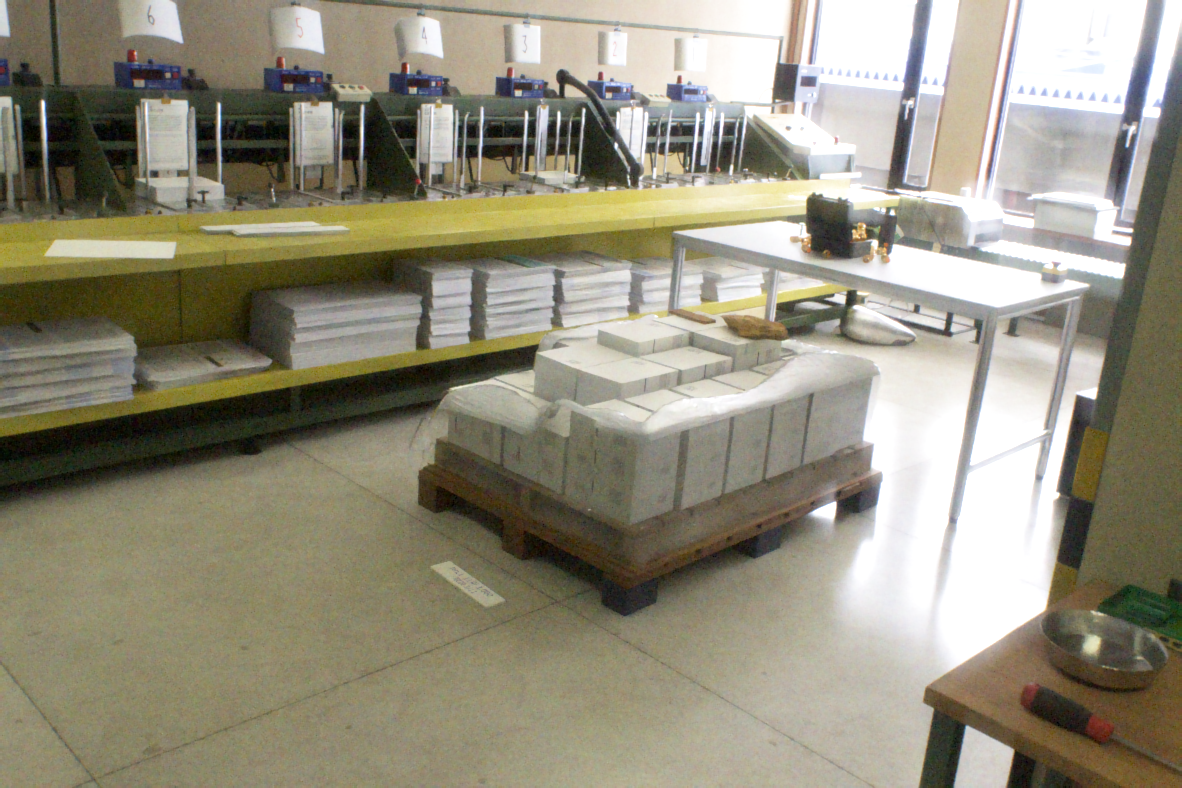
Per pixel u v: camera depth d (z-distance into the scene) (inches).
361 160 188.53
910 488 170.16
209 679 108.25
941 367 238.04
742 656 119.89
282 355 163.47
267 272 171.37
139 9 169.07
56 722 100.11
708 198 232.01
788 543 147.99
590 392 139.18
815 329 261.54
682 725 107.03
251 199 173.10
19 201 147.69
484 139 212.60
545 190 207.56
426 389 182.14
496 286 184.36
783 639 123.99
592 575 135.02
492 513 149.82
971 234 257.75
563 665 115.48
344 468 160.61
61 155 172.01
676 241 185.82
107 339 141.20
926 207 263.45
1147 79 270.08
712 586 134.70
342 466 161.26
